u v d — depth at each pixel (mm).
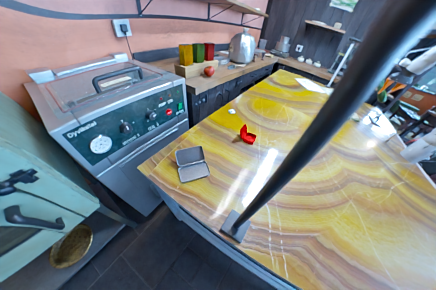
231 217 328
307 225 343
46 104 322
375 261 283
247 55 1007
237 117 669
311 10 1468
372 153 626
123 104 388
